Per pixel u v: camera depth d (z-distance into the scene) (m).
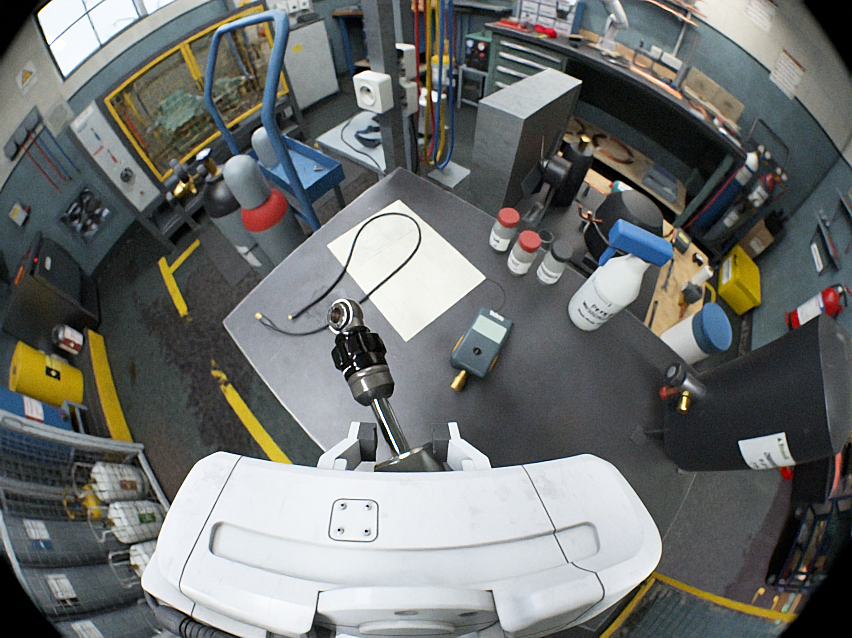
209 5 1.020
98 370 1.131
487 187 0.601
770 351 0.159
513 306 0.469
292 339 0.456
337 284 0.498
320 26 1.673
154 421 1.144
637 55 1.150
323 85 2.189
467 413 0.399
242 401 1.219
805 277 0.659
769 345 0.167
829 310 0.377
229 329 0.467
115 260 1.718
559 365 0.423
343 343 0.170
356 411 0.405
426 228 0.543
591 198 0.743
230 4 1.104
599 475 0.099
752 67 0.505
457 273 0.498
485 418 0.395
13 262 0.628
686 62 0.848
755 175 1.010
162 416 1.161
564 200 0.691
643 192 1.782
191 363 1.302
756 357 0.181
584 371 0.416
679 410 0.259
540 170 0.580
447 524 0.085
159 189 1.319
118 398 1.184
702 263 0.652
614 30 1.015
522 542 0.077
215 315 1.427
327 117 2.279
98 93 0.788
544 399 0.402
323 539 0.074
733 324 1.271
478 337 0.415
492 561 0.070
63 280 1.051
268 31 1.159
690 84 0.972
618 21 0.902
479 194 0.635
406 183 0.603
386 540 0.077
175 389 1.234
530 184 0.580
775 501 0.621
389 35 0.371
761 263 1.203
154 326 1.409
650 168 1.548
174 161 0.572
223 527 0.070
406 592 0.050
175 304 1.473
